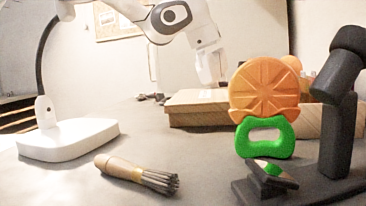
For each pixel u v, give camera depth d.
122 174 0.205
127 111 0.568
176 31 0.532
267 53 0.765
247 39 0.772
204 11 0.543
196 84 0.853
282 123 0.215
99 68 1.599
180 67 0.854
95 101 1.667
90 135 0.302
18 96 1.569
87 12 1.529
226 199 0.169
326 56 0.483
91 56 1.595
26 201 0.179
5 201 0.177
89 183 0.211
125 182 0.210
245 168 0.216
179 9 0.512
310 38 0.576
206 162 0.239
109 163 0.216
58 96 1.751
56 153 0.262
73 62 1.645
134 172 0.198
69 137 0.297
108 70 1.584
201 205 0.165
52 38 1.651
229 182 0.194
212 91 0.483
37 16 1.647
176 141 0.315
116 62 1.555
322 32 0.491
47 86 1.761
